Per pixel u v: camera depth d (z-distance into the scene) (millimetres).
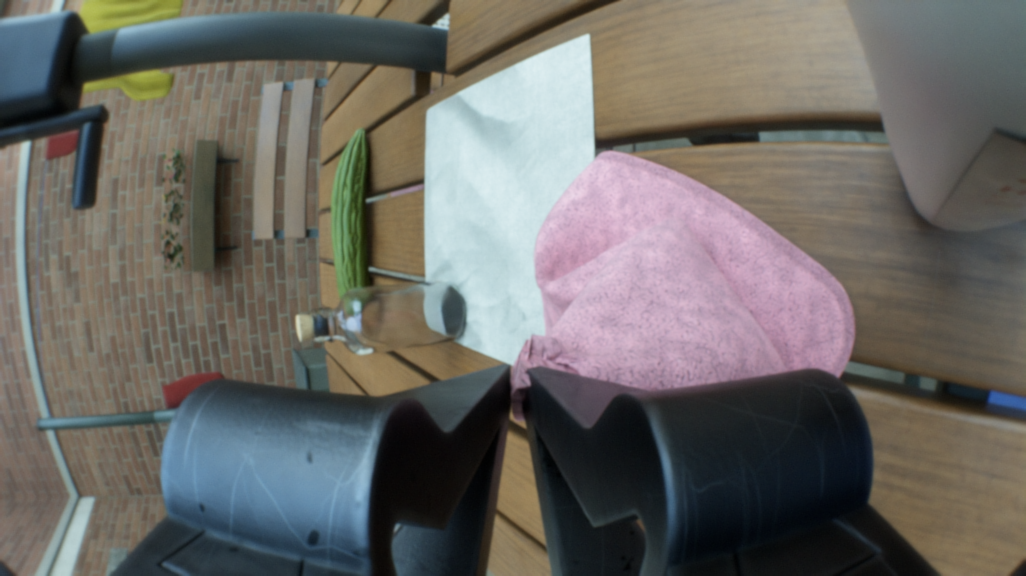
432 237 303
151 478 2019
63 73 109
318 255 2722
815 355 107
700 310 108
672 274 117
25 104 93
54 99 111
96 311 1748
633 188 157
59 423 769
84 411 1667
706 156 135
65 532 1135
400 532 61
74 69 119
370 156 408
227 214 2304
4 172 1017
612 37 158
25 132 104
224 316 2371
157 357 2080
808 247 109
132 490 1895
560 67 185
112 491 1770
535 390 78
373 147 400
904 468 77
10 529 832
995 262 51
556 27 185
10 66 75
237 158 2282
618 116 164
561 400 58
